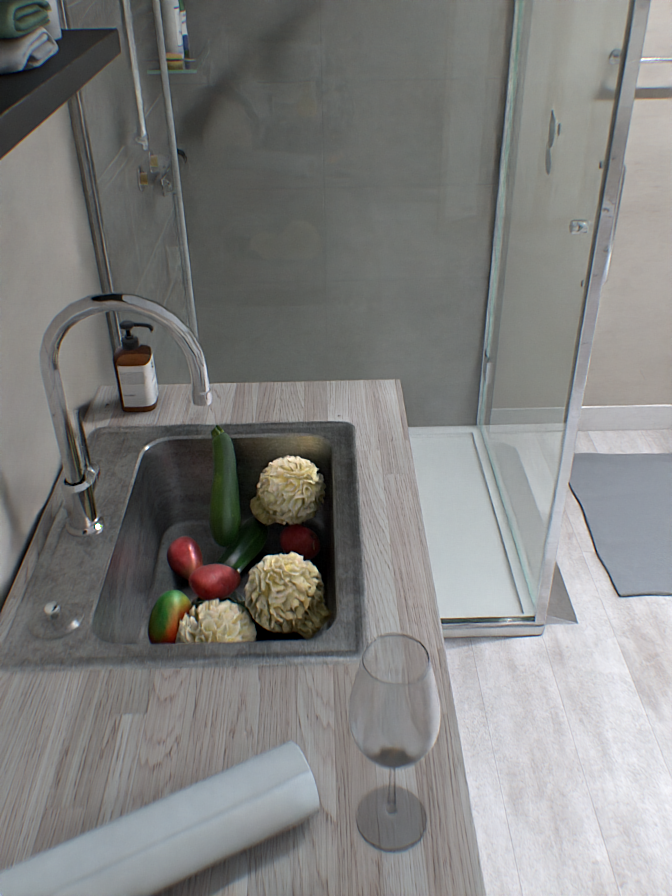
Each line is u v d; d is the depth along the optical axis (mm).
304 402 1512
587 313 1735
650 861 1730
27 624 1064
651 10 2324
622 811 1823
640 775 1896
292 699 964
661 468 2864
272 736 923
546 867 1723
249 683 984
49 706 961
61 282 1408
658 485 2785
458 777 877
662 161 2553
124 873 737
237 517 1368
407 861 803
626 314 2831
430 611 1077
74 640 1041
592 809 1828
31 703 964
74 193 1494
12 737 926
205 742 917
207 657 1013
